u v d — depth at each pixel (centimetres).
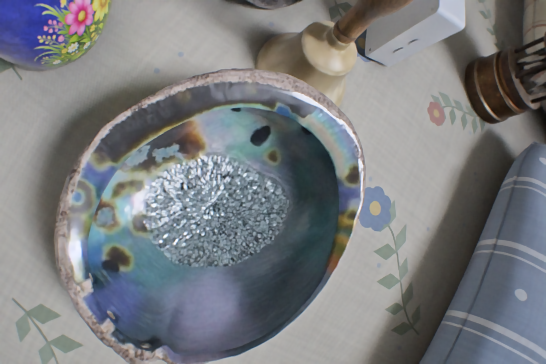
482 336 20.4
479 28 36.1
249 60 23.6
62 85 18.8
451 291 29.4
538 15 32.7
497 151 33.9
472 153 32.1
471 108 33.0
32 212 17.6
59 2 11.6
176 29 22.0
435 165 29.8
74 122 19.0
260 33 24.2
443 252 29.4
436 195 29.4
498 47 37.1
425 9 19.6
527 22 34.6
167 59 21.5
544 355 18.3
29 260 17.2
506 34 38.9
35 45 12.8
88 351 18.0
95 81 19.7
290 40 21.7
